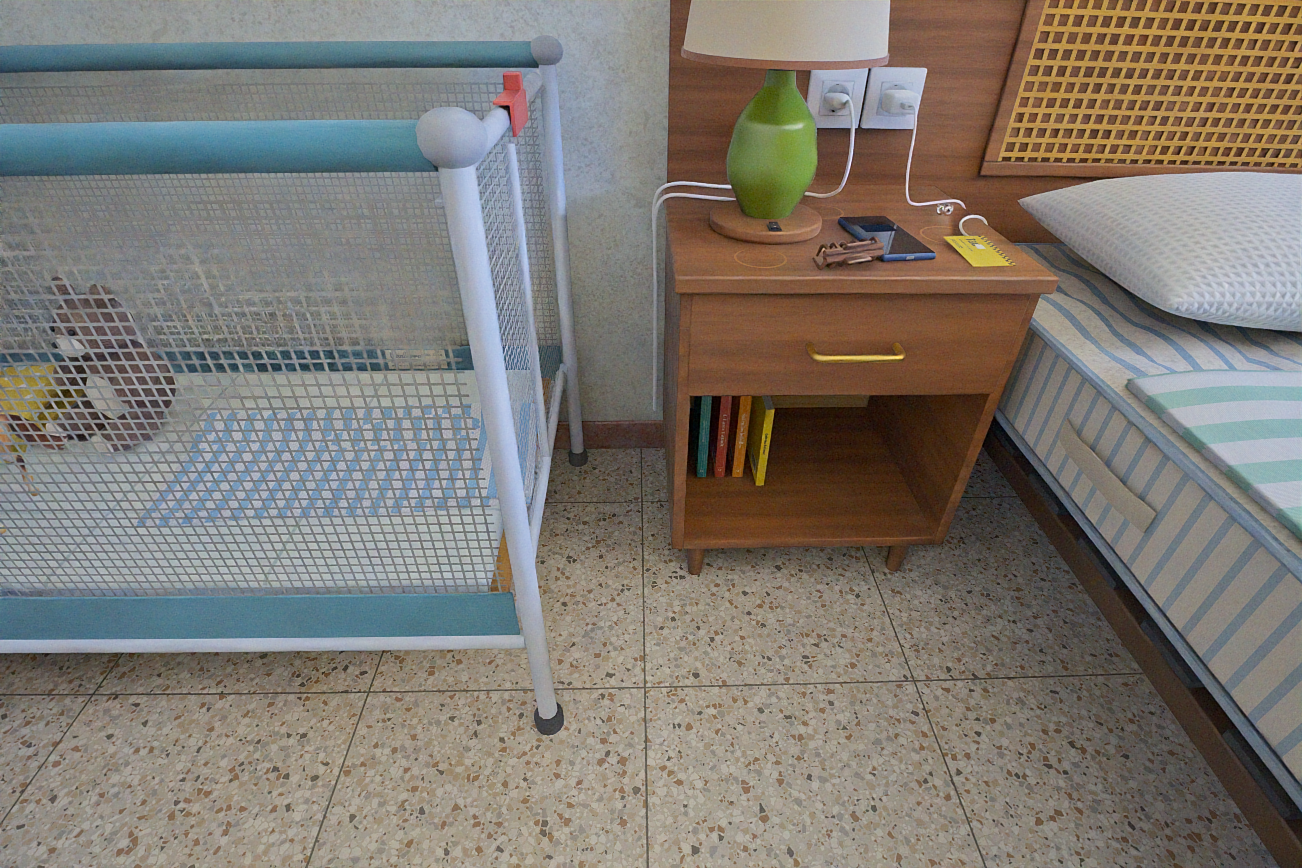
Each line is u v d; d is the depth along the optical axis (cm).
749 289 73.7
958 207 95.5
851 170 103.6
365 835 76.0
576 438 129.5
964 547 115.6
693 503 107.0
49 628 72.8
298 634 74.6
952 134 100.7
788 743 85.9
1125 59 94.8
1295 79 96.6
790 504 107.0
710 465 115.2
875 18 66.1
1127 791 80.9
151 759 82.7
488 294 49.4
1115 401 69.9
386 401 106.3
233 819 77.1
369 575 76.1
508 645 75.7
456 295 116.8
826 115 97.6
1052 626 101.7
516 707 89.7
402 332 51.9
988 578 109.7
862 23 65.2
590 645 98.1
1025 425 87.7
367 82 95.7
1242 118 100.1
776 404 130.1
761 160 77.2
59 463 58.8
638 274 115.5
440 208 102.5
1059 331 82.7
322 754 83.8
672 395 94.0
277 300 116.2
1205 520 59.3
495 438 57.1
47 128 41.3
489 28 92.1
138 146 41.4
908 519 104.4
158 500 61.9
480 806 78.9
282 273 113.2
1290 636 51.3
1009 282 74.1
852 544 101.5
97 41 91.1
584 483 128.8
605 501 124.5
